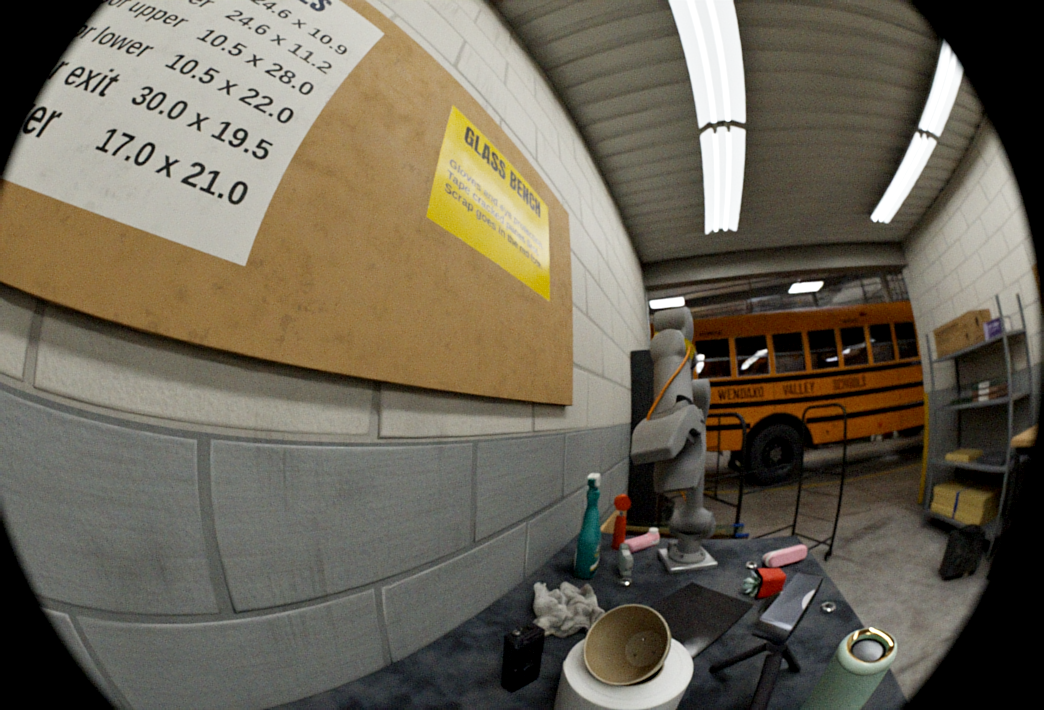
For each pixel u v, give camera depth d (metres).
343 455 0.302
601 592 0.510
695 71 0.863
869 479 2.013
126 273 0.102
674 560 0.579
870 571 0.603
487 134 0.573
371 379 0.327
